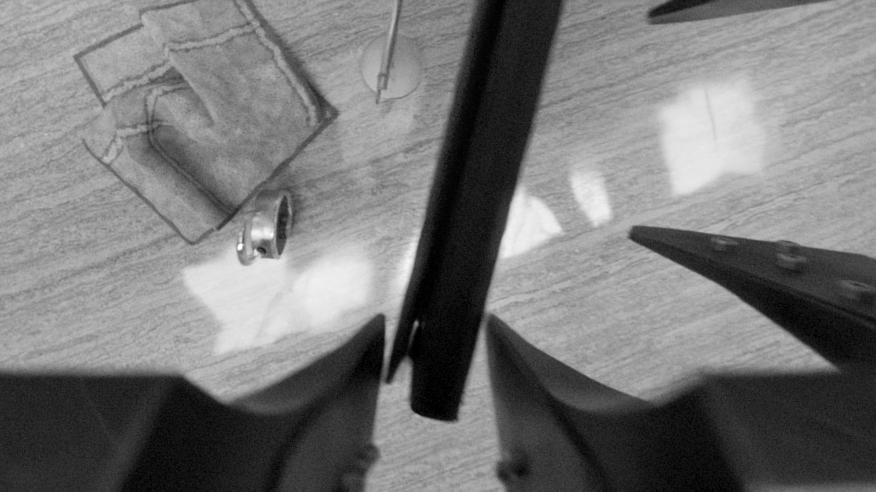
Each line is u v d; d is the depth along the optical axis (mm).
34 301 336
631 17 335
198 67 283
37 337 342
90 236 330
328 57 321
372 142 336
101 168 322
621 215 366
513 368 102
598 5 331
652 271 379
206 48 294
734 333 398
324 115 325
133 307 344
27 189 320
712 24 342
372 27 320
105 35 305
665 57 344
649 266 377
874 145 375
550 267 369
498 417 125
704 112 355
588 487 57
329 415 79
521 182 353
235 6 305
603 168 357
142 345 351
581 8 331
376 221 348
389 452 390
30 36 301
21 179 318
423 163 343
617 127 351
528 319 377
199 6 299
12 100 307
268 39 307
